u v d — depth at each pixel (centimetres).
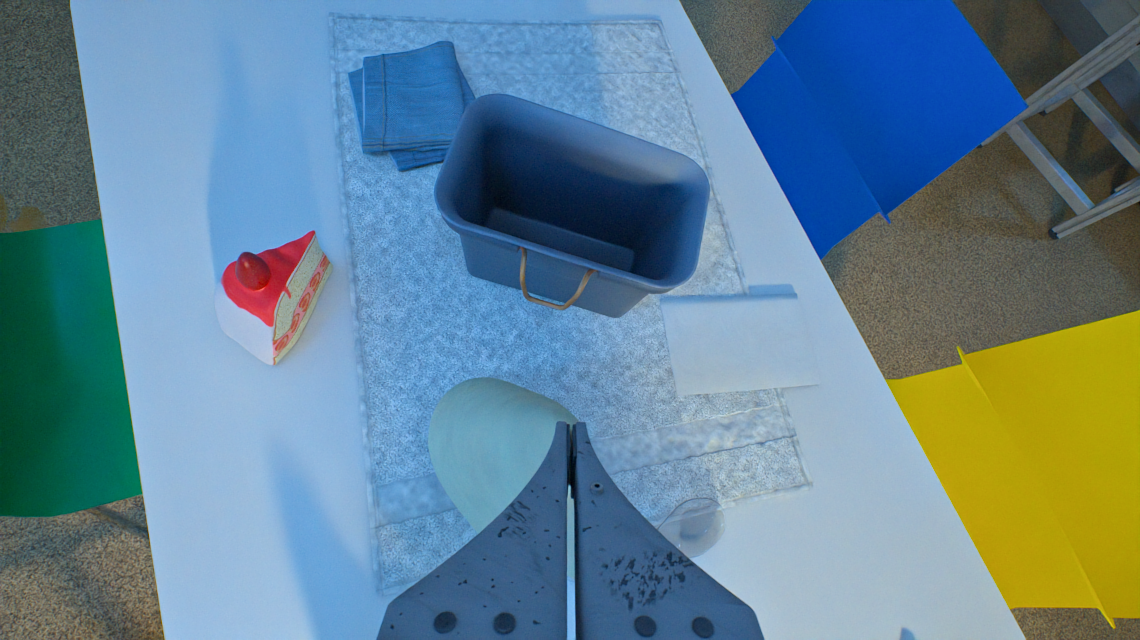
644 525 13.9
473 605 11.3
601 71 64.9
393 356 48.5
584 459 16.5
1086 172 191.2
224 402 44.9
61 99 127.6
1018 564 76.8
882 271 157.9
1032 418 72.4
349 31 59.8
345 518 43.6
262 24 58.3
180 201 49.9
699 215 43.4
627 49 67.0
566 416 21.6
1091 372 65.6
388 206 53.4
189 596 39.9
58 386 68.7
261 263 40.8
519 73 62.4
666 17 70.8
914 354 150.0
